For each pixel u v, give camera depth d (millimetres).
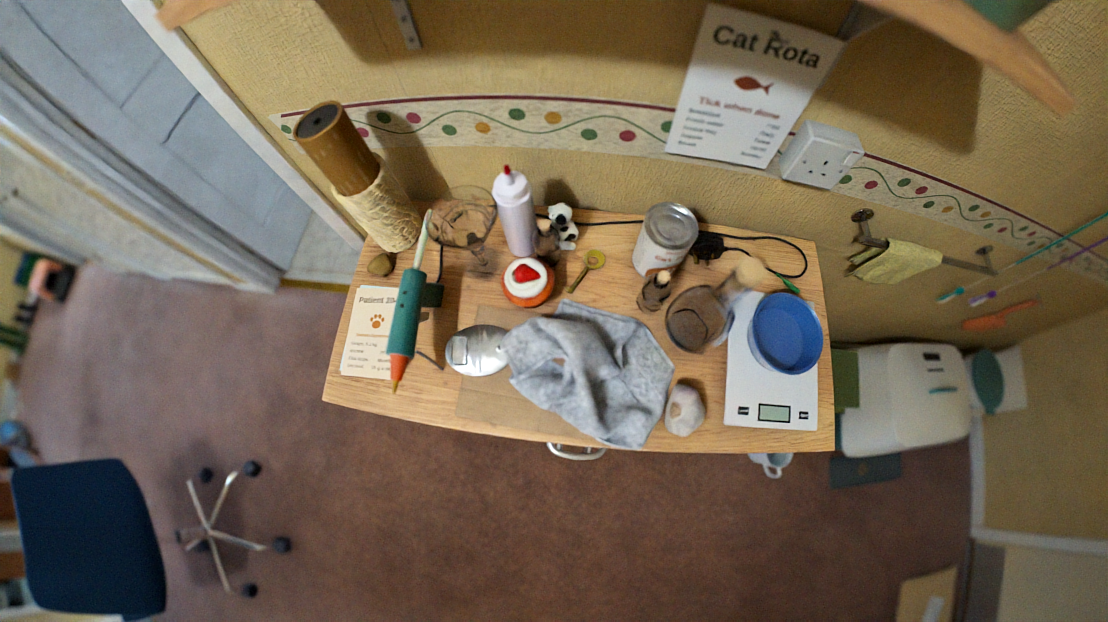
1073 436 603
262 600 917
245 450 1137
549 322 473
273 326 1328
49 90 281
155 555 509
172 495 1026
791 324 501
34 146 307
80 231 824
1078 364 635
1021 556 666
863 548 1010
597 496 1132
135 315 1338
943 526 996
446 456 1173
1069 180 261
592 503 1123
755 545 1052
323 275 1411
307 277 1409
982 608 734
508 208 437
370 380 497
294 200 1388
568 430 473
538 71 366
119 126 521
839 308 911
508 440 1197
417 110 427
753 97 338
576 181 559
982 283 618
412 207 540
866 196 465
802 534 1054
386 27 304
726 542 1062
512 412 481
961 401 836
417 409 484
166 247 931
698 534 1077
